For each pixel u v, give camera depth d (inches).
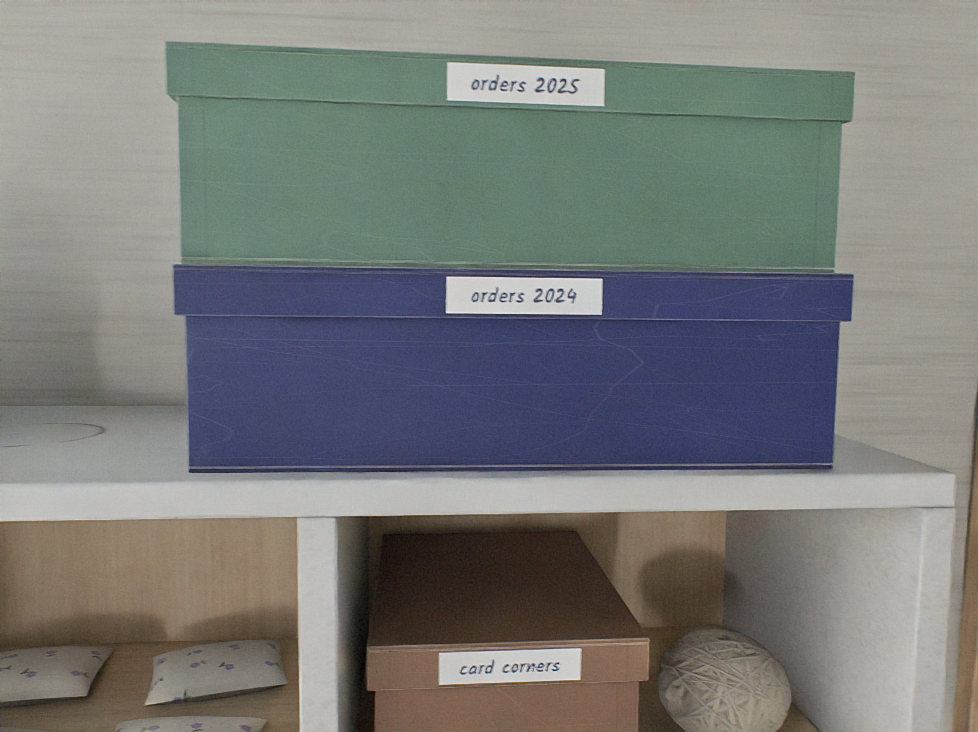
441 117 14.35
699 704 17.62
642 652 16.23
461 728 16.17
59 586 23.24
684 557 25.00
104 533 23.22
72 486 13.72
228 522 23.54
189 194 14.00
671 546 24.92
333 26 22.83
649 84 14.60
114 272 22.88
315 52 13.91
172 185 22.81
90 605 23.38
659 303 14.79
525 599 18.22
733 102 14.80
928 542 15.33
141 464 15.25
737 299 14.90
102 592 23.37
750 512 23.17
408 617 17.12
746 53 24.03
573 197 14.75
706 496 14.81
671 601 25.09
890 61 24.48
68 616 23.34
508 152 14.54
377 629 16.49
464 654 15.87
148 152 22.66
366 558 22.76
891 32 24.40
